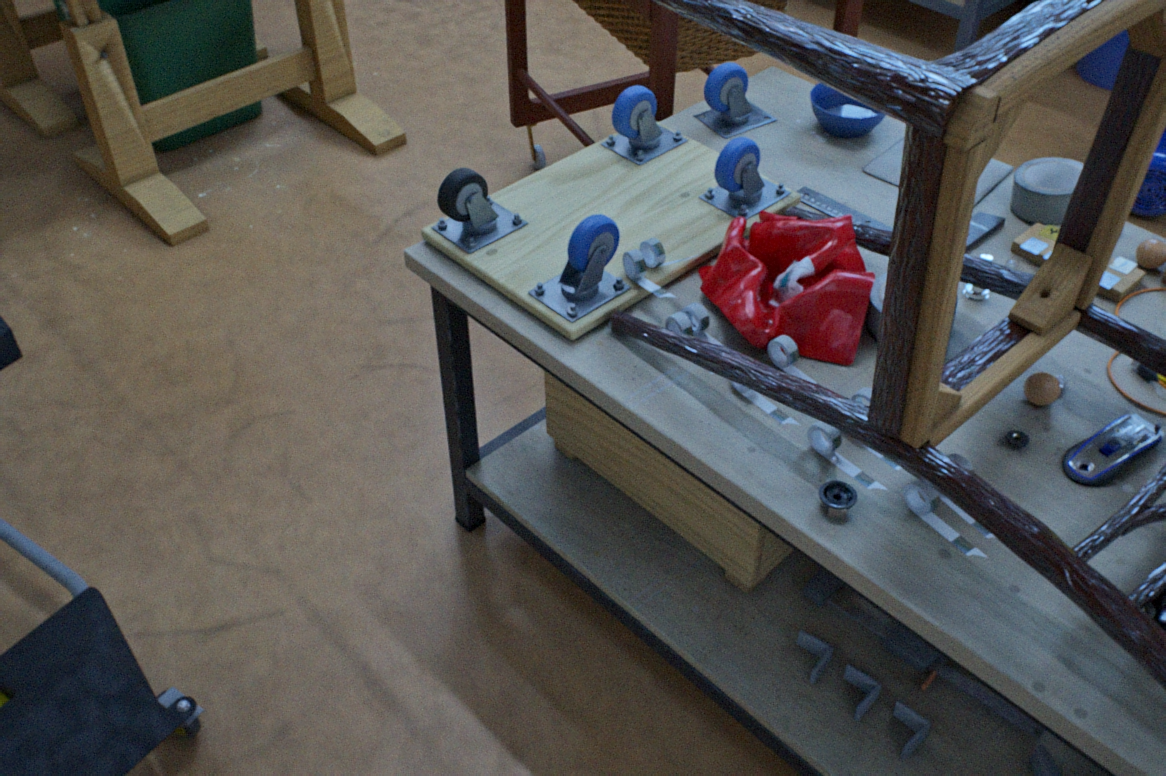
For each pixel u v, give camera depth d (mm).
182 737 1643
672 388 1362
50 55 3173
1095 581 1054
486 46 3210
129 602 1817
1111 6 970
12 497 1979
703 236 1552
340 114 2821
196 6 2636
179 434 2091
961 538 1193
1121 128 1202
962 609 1128
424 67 3120
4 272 2448
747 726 1532
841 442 1296
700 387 1363
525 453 1845
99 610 1667
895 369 1096
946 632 1110
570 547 1703
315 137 2852
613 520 1741
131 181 2588
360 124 2804
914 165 936
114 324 2321
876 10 3374
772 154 1745
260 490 1990
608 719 1663
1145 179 2519
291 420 2117
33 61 2928
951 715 1497
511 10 2446
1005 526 1093
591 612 1801
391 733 1647
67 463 2038
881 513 1219
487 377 2203
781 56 976
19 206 2631
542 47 3205
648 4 1885
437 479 2009
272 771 1604
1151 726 1034
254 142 2835
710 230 1562
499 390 2176
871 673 1544
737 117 1798
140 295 2390
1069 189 1567
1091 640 1101
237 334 2297
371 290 2401
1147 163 1209
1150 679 1070
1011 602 1134
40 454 2054
